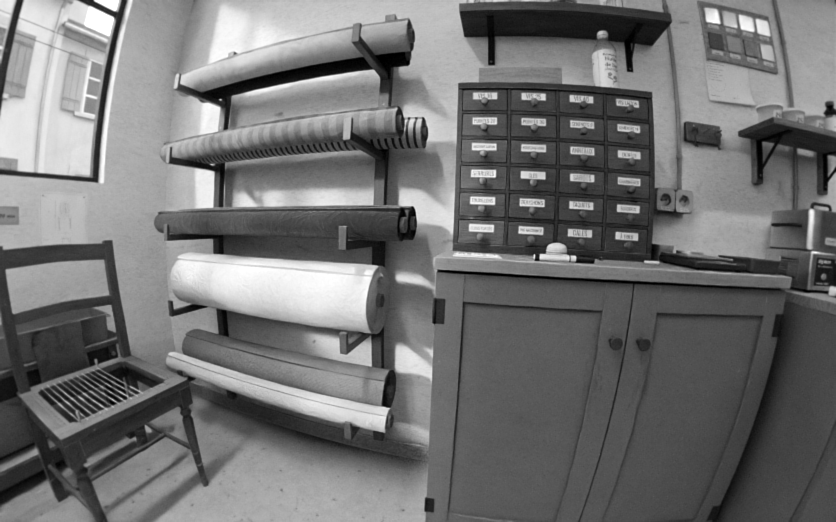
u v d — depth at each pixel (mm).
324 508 875
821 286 541
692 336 597
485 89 807
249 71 941
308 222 879
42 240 774
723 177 857
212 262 1026
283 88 1162
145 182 1231
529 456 701
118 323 863
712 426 596
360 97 1098
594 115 753
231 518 754
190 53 1267
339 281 904
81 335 803
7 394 538
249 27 1178
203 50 1246
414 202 1092
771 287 529
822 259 535
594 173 770
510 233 831
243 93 1207
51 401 597
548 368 675
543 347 673
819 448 406
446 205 1071
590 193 777
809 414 460
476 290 686
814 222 543
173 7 1147
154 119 1221
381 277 998
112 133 1019
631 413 634
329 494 943
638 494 648
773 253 691
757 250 846
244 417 1328
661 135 895
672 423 619
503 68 809
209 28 1230
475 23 907
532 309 671
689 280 576
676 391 613
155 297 1330
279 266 962
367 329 903
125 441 947
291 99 1158
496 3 820
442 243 1085
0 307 485
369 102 1093
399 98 1069
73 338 770
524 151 802
